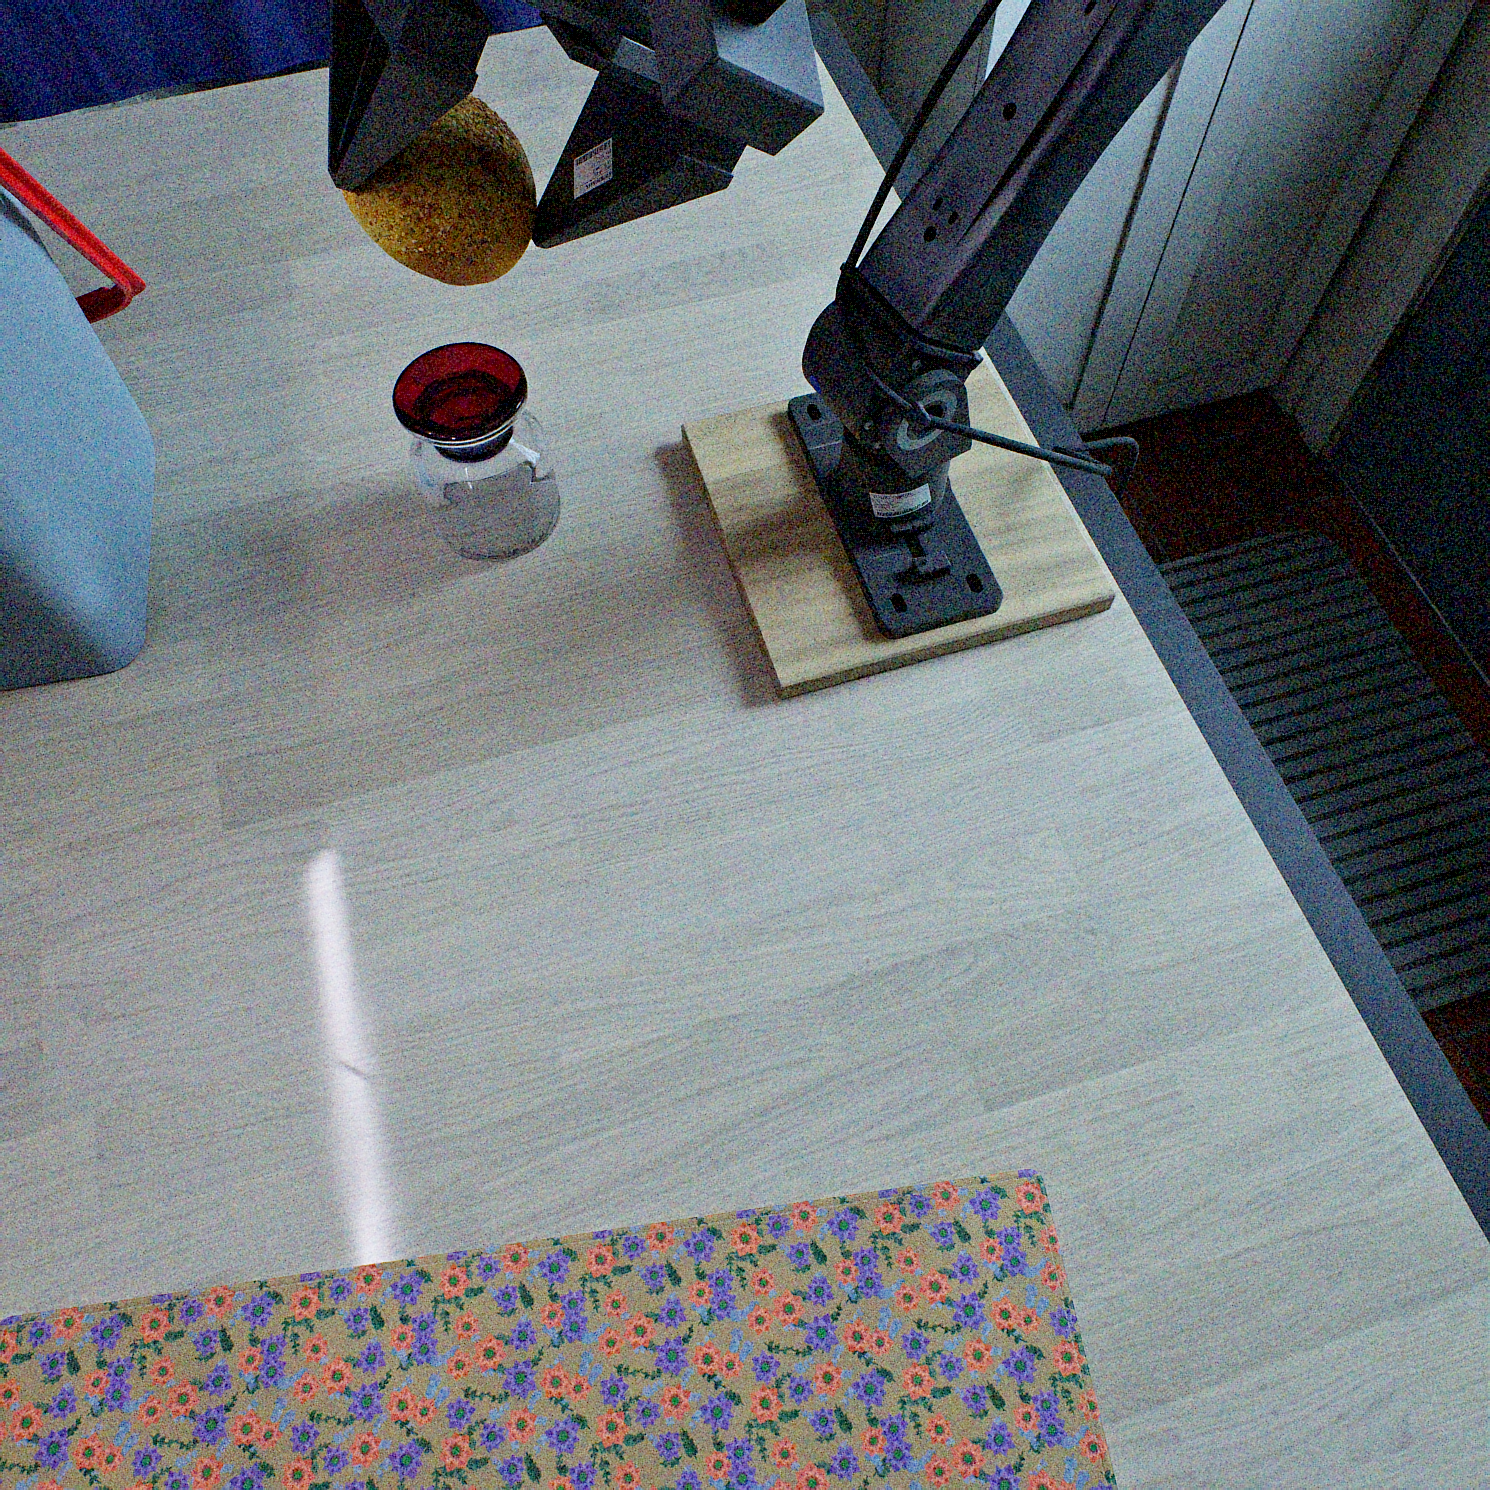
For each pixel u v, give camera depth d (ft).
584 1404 1.631
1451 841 4.861
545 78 3.100
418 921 1.985
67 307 2.151
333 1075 1.864
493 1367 1.655
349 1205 1.771
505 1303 1.693
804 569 2.256
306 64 7.573
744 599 2.246
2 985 1.943
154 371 2.610
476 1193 1.776
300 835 2.064
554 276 2.737
